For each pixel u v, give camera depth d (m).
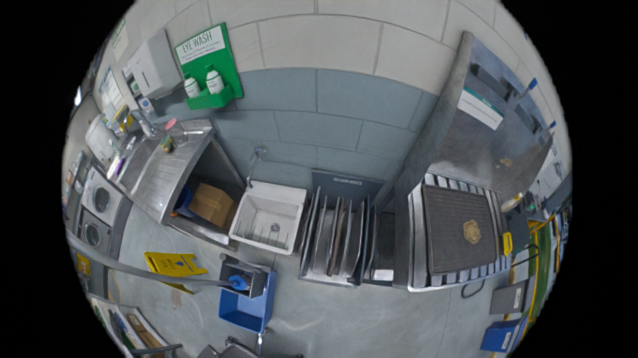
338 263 0.985
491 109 0.321
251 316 0.896
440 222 0.592
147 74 0.312
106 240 0.707
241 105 0.655
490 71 0.210
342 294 1.105
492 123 0.363
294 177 1.124
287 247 1.284
